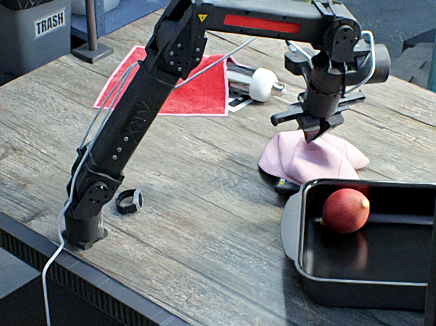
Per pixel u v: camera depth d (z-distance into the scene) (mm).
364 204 2025
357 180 2082
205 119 2375
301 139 2189
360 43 2020
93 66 2550
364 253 2026
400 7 4335
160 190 2183
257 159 2260
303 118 2084
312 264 2004
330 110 2069
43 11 3742
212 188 2186
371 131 2332
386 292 1882
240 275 1986
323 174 2154
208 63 2436
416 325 1882
